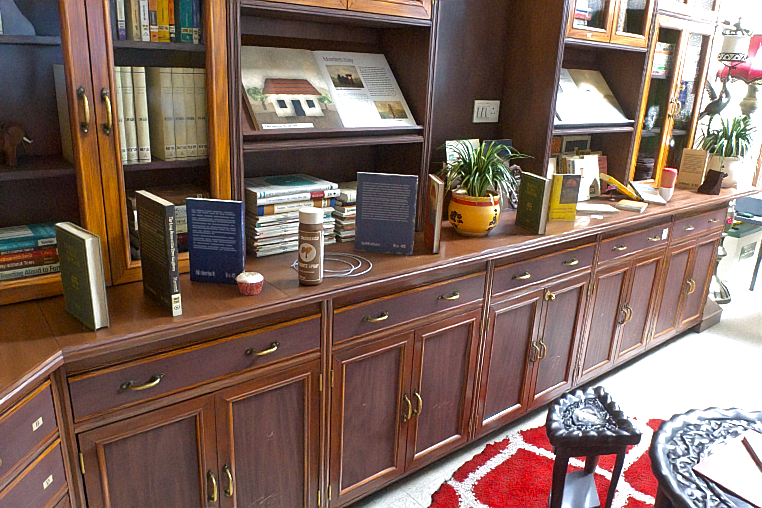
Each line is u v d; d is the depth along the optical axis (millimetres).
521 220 2088
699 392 2651
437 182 1679
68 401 1144
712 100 3374
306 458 1601
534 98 2290
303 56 1731
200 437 1363
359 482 1778
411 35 1834
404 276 1593
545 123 2268
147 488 1320
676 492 1292
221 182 1477
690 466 1399
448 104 2243
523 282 2023
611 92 2691
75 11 1172
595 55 2755
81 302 1166
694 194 2882
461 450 2174
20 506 1036
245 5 1389
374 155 2083
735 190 3055
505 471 2054
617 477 1663
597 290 2372
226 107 1431
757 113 4048
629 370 2829
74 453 1178
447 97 2229
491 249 1814
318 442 1612
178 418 1310
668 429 1526
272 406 1485
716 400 2589
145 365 1227
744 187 3162
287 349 1454
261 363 1416
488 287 1904
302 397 1540
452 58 2191
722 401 2582
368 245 1729
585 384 2682
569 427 1638
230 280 1426
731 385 2724
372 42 1947
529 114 2321
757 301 3814
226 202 1365
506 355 2098
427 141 1881
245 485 1500
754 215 4061
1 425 975
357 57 1856
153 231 1234
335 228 1837
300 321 1454
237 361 1370
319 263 1435
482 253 1782
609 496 1694
